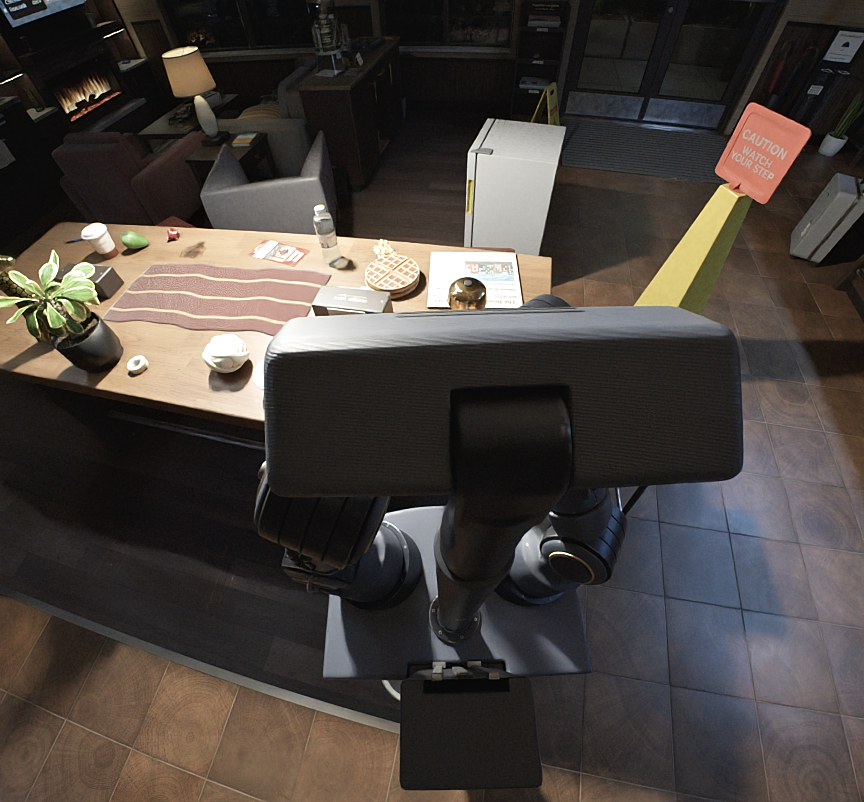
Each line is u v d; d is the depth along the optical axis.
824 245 2.512
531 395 0.120
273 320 1.218
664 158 3.611
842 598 1.478
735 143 1.317
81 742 1.310
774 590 1.517
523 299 1.229
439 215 3.128
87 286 1.022
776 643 1.409
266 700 1.390
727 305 2.458
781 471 1.808
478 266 1.313
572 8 3.402
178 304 1.288
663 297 1.764
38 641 1.505
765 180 1.263
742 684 1.344
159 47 4.329
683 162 3.562
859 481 1.753
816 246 2.539
